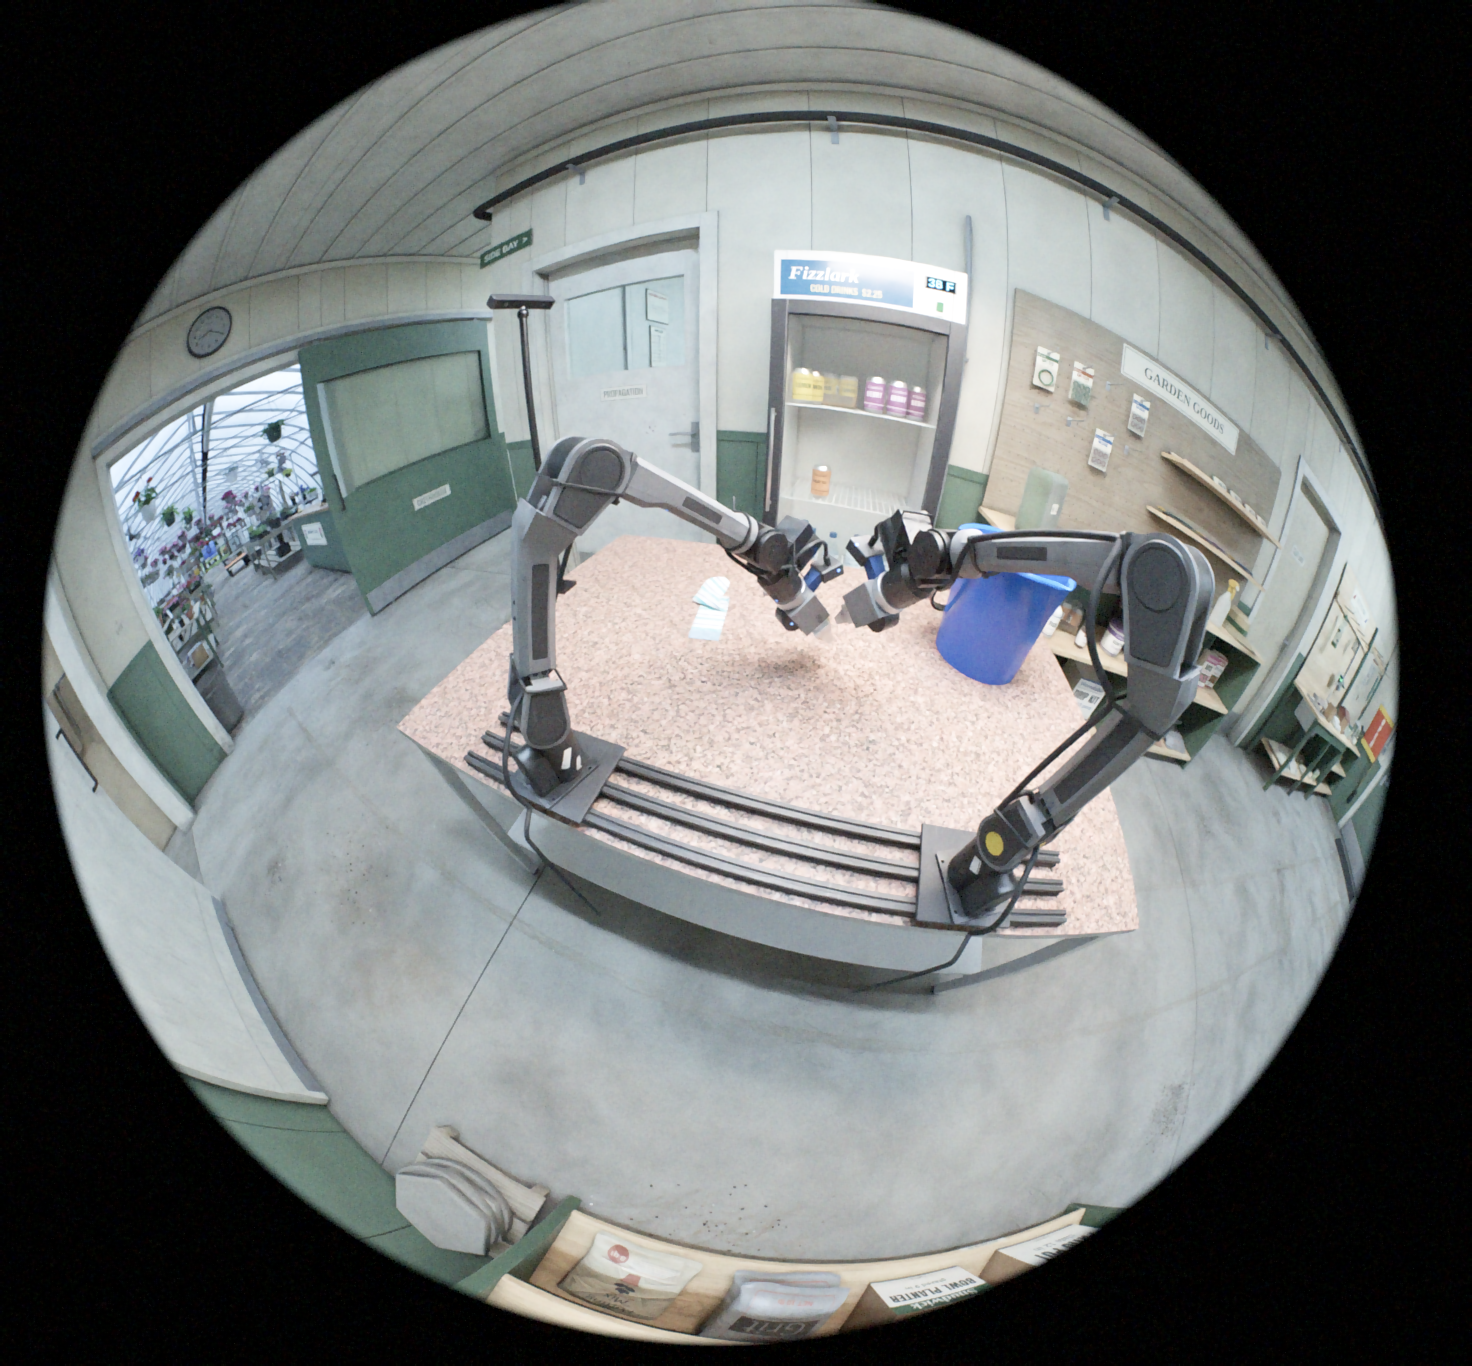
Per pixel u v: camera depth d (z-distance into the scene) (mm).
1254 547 580
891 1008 742
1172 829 916
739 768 560
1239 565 649
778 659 755
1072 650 1210
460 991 712
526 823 437
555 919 958
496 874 1045
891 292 699
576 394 1727
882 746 587
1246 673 709
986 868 320
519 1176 271
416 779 1292
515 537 318
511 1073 551
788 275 755
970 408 1146
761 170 682
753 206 829
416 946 783
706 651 772
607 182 787
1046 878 359
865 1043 670
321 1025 400
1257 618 769
